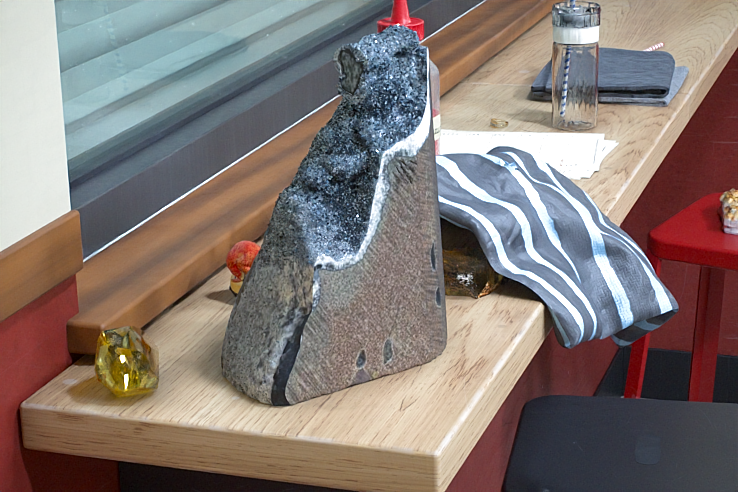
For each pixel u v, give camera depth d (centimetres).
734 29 240.4
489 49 220.2
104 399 118.1
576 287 139.6
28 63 116.1
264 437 112.2
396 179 117.2
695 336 268.3
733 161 330.9
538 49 229.6
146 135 155.2
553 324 135.3
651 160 179.3
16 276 115.2
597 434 176.3
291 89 178.4
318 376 117.1
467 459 238.1
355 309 117.7
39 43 117.3
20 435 119.0
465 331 129.0
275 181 158.5
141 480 133.2
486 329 129.3
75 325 123.9
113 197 141.8
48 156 119.7
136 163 148.6
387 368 120.7
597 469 168.4
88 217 137.8
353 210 117.4
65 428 117.1
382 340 119.8
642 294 145.3
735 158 330.6
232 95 171.6
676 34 237.4
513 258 138.5
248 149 168.6
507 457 261.3
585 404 183.8
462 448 114.1
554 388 290.7
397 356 121.0
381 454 109.8
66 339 124.3
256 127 170.1
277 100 174.9
